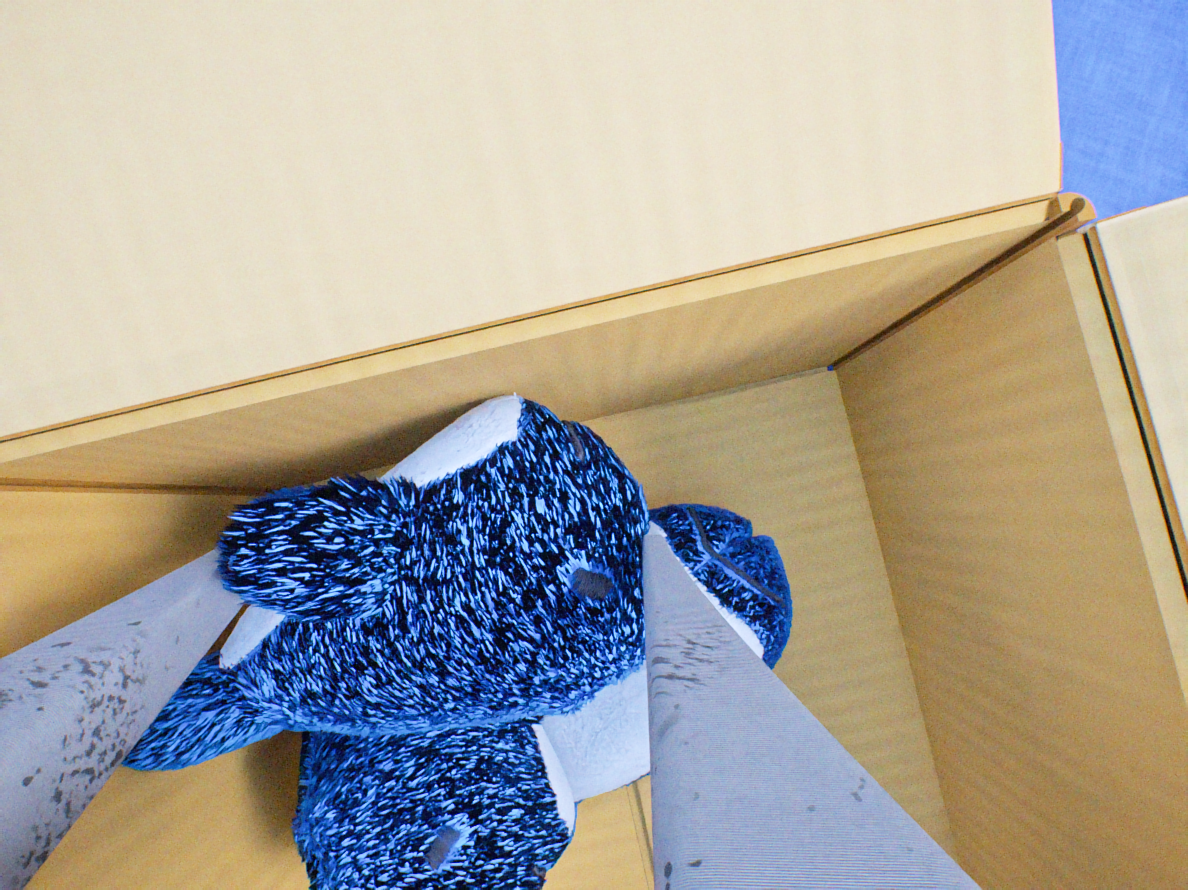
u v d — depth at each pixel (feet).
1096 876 0.551
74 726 0.360
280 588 0.466
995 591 0.615
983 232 0.429
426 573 0.517
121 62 0.377
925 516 0.723
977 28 0.385
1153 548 0.419
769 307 0.497
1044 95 0.395
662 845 0.277
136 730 0.406
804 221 0.409
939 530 0.699
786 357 0.748
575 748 0.723
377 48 0.379
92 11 0.370
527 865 0.626
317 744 0.654
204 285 0.407
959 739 0.762
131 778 0.555
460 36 0.379
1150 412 0.409
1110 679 0.482
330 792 0.608
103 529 0.589
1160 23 0.922
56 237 0.398
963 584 0.672
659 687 0.363
